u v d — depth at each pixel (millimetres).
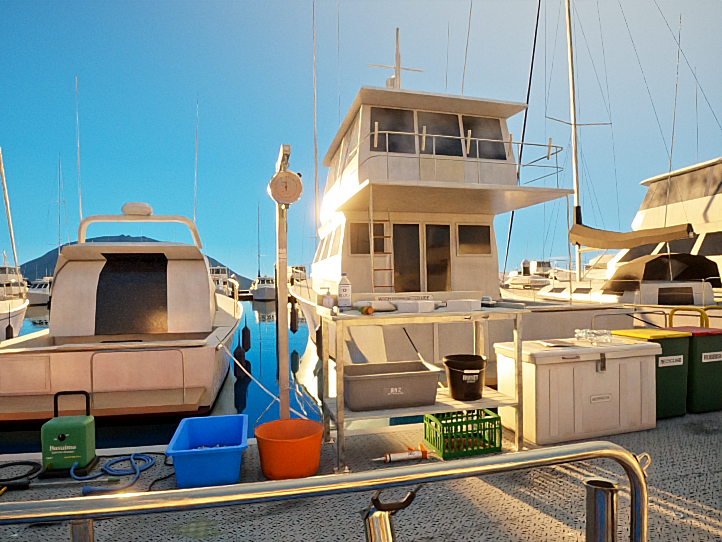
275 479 2448
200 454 2333
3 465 2582
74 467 2441
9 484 2271
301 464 2449
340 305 3075
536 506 2096
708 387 3419
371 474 609
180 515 2063
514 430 3165
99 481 2383
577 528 1885
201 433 2877
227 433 2913
